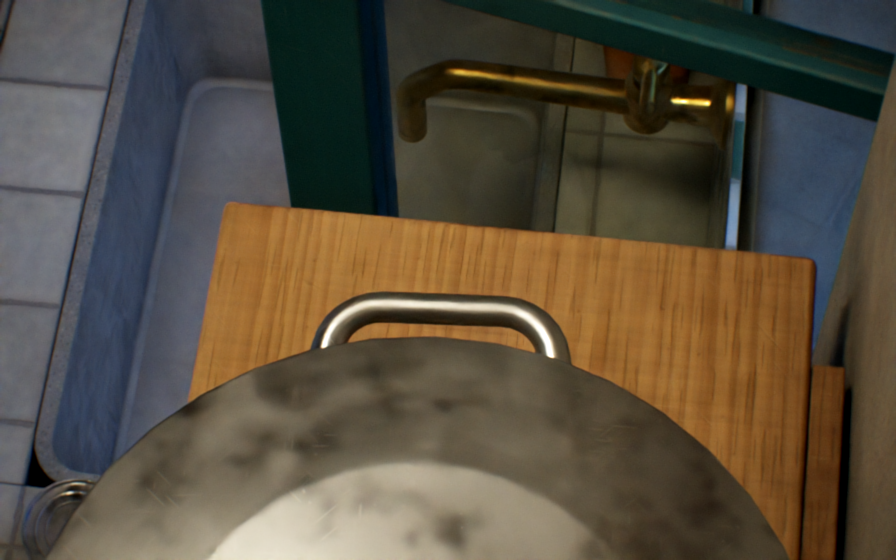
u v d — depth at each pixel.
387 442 0.566
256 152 2.075
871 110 0.890
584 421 0.572
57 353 1.794
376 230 0.789
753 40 0.890
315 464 0.563
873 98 0.883
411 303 0.627
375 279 0.780
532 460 0.563
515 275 0.780
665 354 0.765
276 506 0.557
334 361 0.584
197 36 2.058
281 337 0.771
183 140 2.082
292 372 0.583
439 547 0.550
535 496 0.557
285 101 1.028
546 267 0.781
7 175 1.872
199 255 2.028
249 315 0.775
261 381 0.582
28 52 1.927
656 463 0.567
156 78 1.995
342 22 0.956
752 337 0.767
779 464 0.746
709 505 0.562
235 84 2.108
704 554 0.554
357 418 0.571
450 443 0.566
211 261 2.025
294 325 0.773
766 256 0.782
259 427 0.573
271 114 2.093
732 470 0.746
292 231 0.789
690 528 0.558
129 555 0.557
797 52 0.887
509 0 0.909
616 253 0.783
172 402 1.963
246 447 0.569
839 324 0.828
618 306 0.774
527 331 0.626
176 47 2.049
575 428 0.571
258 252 0.786
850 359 0.779
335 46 0.974
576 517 0.554
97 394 1.878
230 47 2.069
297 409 0.575
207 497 0.562
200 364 0.767
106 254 1.878
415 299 0.628
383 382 0.578
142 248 1.989
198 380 0.764
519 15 0.916
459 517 0.554
